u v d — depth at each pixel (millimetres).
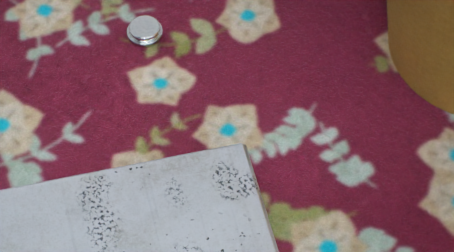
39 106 539
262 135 525
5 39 560
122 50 554
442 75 508
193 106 535
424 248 492
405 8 497
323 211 503
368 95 534
